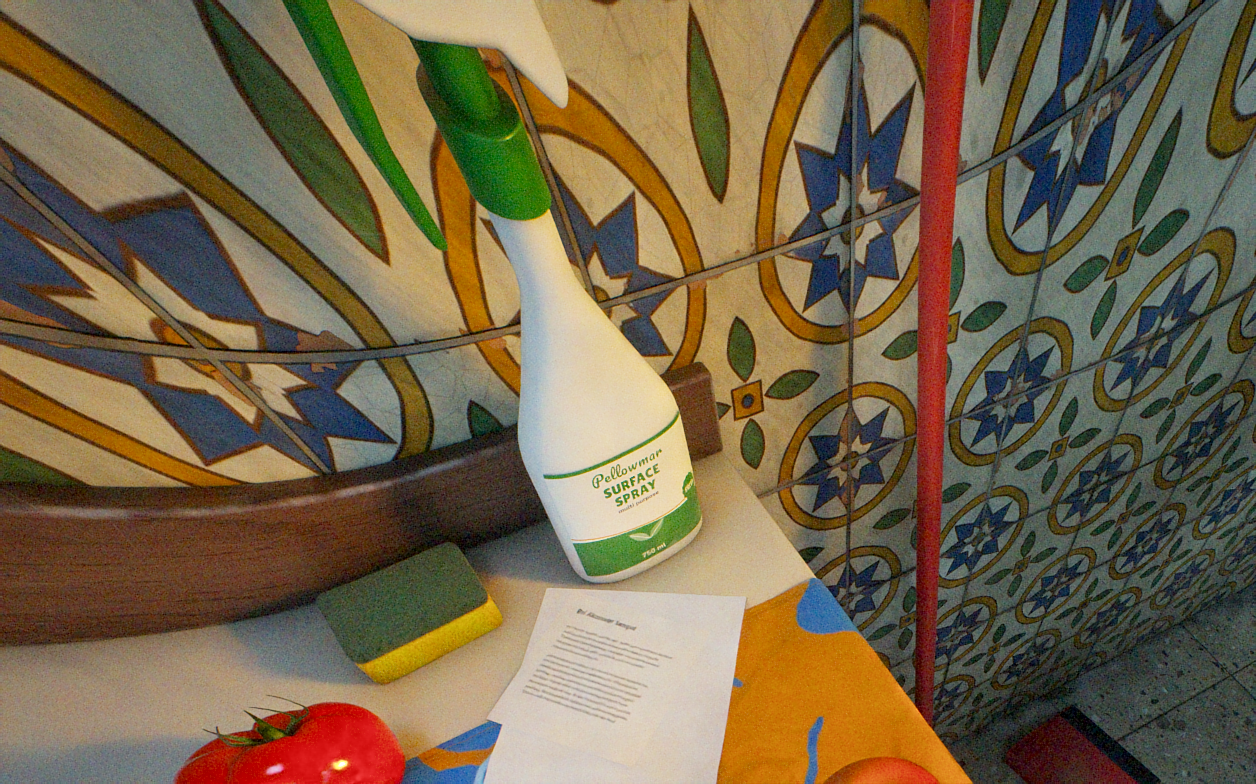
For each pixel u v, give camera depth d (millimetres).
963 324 625
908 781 354
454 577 471
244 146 381
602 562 486
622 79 407
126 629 474
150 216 388
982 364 674
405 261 411
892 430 683
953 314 611
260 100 377
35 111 373
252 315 409
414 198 323
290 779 358
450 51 311
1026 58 511
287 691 466
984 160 531
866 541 797
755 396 574
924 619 751
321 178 389
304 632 488
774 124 447
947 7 416
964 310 613
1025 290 632
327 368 428
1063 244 619
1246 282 797
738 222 468
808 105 452
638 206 436
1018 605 1121
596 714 458
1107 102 563
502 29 314
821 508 718
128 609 466
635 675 471
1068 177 579
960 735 1450
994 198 554
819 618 494
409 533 489
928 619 751
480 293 429
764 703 464
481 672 474
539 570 516
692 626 490
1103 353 752
